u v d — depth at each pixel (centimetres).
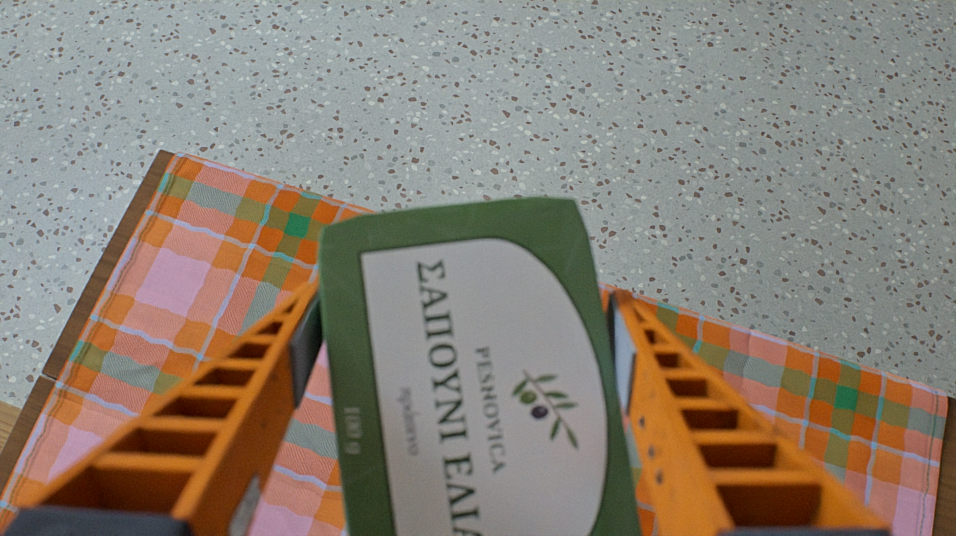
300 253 41.9
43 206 125.4
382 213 16.0
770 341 40.5
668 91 137.8
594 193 129.2
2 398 112.7
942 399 39.5
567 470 15.2
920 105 138.9
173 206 42.7
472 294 15.8
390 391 15.2
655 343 15.2
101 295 40.6
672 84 138.4
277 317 15.3
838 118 136.9
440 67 138.2
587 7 144.7
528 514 14.9
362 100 135.0
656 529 36.8
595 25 143.0
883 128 136.5
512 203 16.4
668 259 124.9
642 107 136.2
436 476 14.9
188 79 135.8
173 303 40.6
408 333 15.5
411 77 137.2
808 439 38.7
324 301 15.4
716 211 128.6
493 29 141.9
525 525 14.9
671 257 125.1
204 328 40.1
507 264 16.0
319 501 36.9
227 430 11.3
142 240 41.9
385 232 15.9
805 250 126.3
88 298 40.6
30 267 121.1
